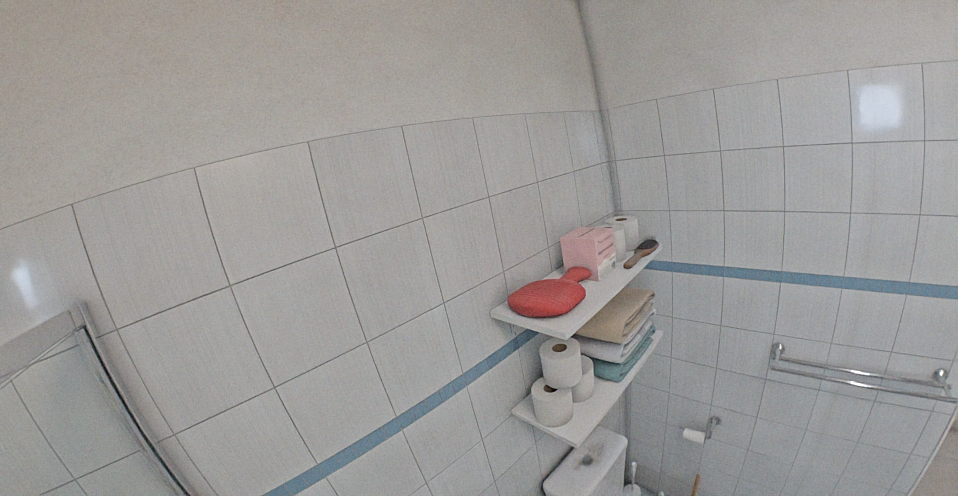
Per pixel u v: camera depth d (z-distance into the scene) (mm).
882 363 632
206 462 421
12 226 234
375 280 641
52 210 275
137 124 350
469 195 786
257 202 487
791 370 788
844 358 729
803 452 869
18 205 239
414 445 713
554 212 1008
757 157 824
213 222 441
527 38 898
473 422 834
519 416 908
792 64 662
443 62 714
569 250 917
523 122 897
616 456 1088
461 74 750
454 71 736
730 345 1047
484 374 851
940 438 476
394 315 672
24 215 246
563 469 1093
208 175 431
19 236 241
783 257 839
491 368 868
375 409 647
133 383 354
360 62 586
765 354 947
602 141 1194
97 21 280
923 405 528
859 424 699
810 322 805
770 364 937
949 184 424
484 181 814
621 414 1504
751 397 1014
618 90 1103
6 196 225
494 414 886
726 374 1081
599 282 865
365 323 630
